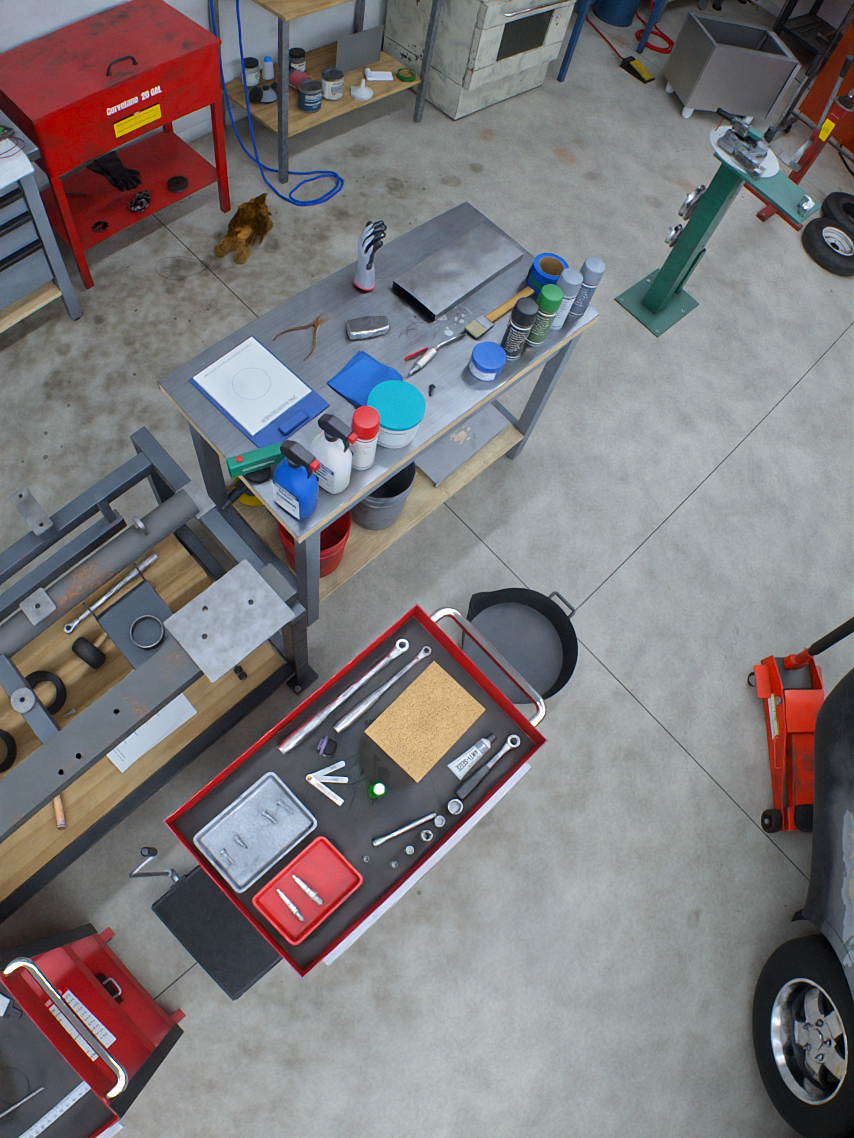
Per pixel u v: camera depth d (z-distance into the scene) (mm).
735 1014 2249
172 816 1424
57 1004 1247
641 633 2718
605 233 3487
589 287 1981
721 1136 2076
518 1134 2012
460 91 3444
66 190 2822
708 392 3208
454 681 1676
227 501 2349
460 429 2636
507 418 2751
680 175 3796
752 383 3281
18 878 1883
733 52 3555
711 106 3936
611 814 2452
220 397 1803
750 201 3830
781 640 2808
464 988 2170
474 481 2836
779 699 2548
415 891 2262
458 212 2195
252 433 1780
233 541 1809
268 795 1519
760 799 2554
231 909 2067
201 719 2148
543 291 1863
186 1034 1982
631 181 3691
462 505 2789
